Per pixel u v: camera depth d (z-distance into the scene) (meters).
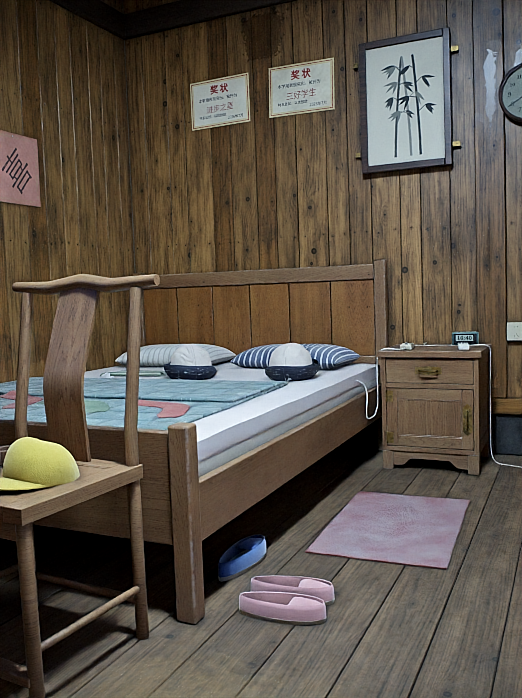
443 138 3.336
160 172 4.078
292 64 3.667
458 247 3.389
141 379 2.941
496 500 2.664
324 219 3.671
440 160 3.340
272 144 3.759
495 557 2.102
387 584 1.939
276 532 2.400
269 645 1.623
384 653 1.567
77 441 1.701
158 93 4.036
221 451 1.945
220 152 3.899
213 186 3.937
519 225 3.260
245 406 2.285
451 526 2.374
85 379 3.012
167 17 3.931
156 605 1.858
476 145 3.289
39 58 3.448
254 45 3.751
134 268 4.229
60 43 3.592
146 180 4.125
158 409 2.217
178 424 1.725
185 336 4.026
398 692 1.411
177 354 3.056
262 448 2.132
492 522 2.416
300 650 1.596
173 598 1.898
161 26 3.953
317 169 3.663
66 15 3.633
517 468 3.118
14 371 3.305
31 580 1.352
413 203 3.463
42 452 1.482
